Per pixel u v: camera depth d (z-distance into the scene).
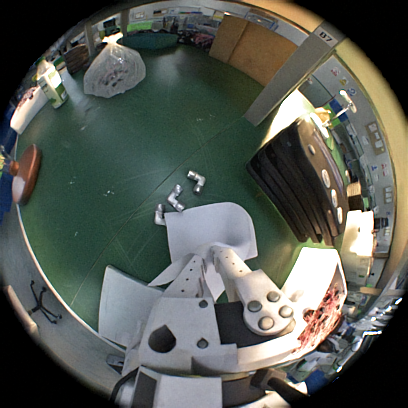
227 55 0.260
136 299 0.130
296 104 0.384
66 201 0.130
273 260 0.206
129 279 0.134
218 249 0.104
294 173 0.117
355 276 0.248
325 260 0.152
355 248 0.235
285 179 0.139
